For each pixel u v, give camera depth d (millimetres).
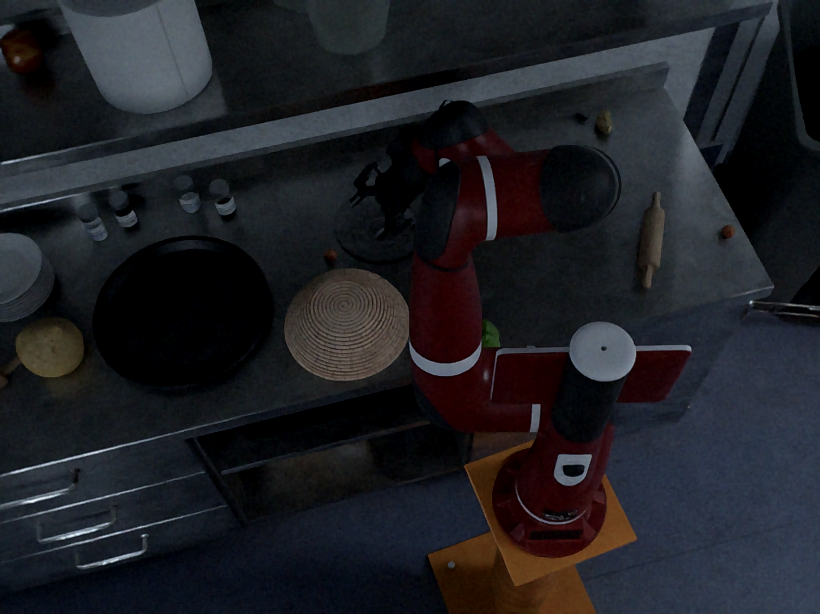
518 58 1434
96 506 1871
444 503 2448
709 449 2502
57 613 2332
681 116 2144
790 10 2185
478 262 1774
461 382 1279
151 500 1919
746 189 2388
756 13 1485
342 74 1416
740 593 2301
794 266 2364
